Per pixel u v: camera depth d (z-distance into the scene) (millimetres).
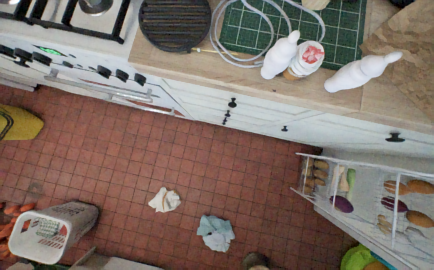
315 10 245
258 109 395
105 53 259
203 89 347
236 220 1067
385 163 700
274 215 1071
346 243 1048
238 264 1035
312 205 1078
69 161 1117
